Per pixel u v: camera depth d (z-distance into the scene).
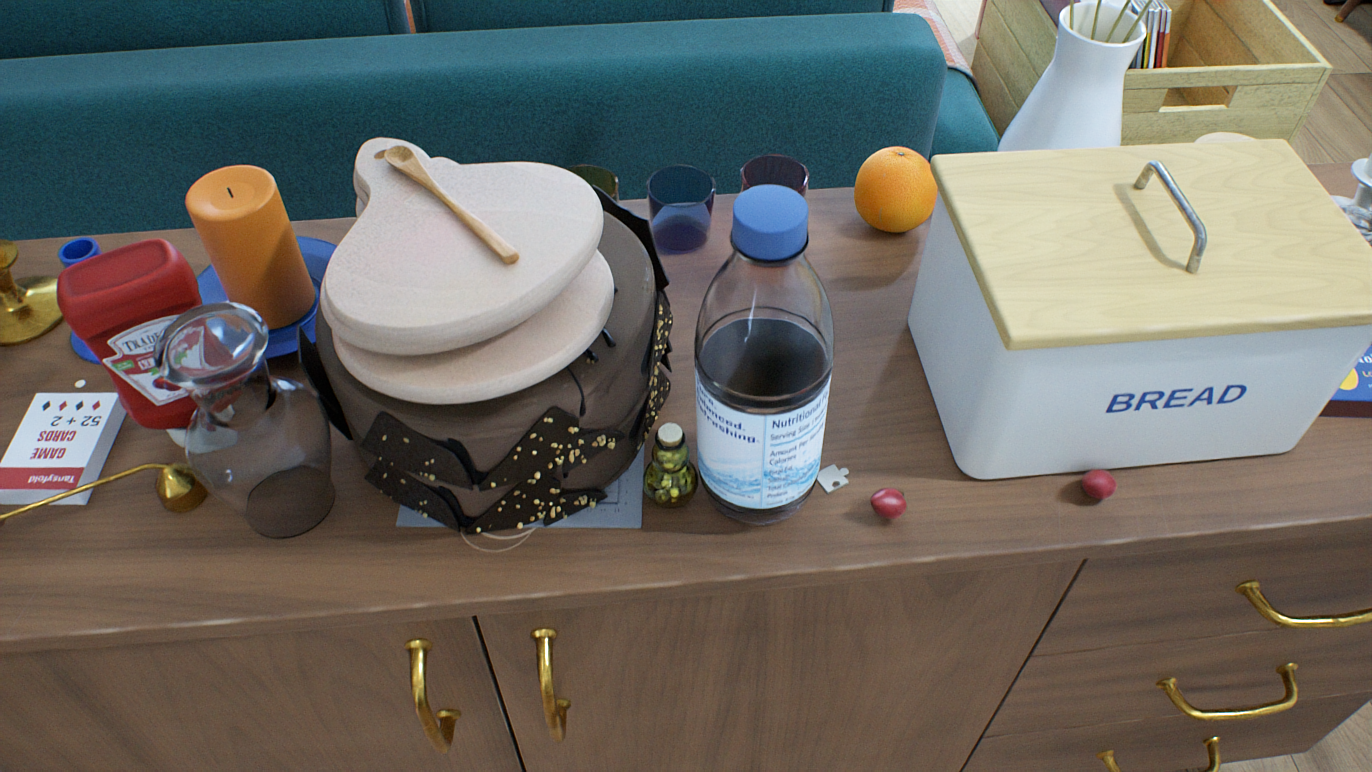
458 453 0.645
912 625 0.819
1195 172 0.748
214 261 0.792
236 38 1.277
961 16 1.851
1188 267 0.675
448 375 0.591
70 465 0.736
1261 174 0.748
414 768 0.931
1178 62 1.679
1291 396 0.721
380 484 0.729
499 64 1.199
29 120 1.154
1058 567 0.772
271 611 0.683
